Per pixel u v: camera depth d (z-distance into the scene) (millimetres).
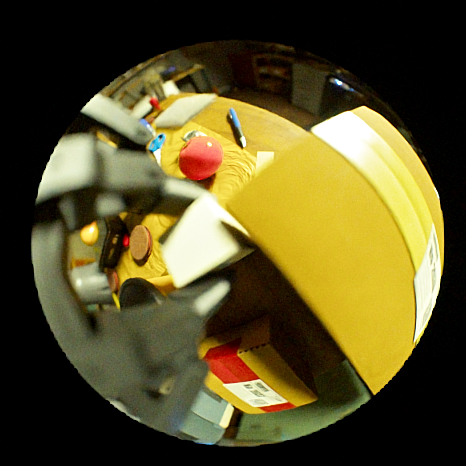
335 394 309
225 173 157
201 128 176
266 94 1042
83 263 653
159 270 176
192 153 109
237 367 82
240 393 78
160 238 55
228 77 947
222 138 163
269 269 138
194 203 54
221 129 166
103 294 293
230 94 1196
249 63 549
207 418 55
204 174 133
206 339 144
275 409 64
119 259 213
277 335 104
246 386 78
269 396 70
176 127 197
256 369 79
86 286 231
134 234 179
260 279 140
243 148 153
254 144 150
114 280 200
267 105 1030
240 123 158
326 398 325
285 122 139
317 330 118
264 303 137
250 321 139
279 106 990
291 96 804
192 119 188
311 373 101
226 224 51
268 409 66
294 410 367
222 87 1139
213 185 160
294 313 127
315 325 119
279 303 133
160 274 175
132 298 83
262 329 106
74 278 193
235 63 608
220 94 1250
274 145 143
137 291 81
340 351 103
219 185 158
